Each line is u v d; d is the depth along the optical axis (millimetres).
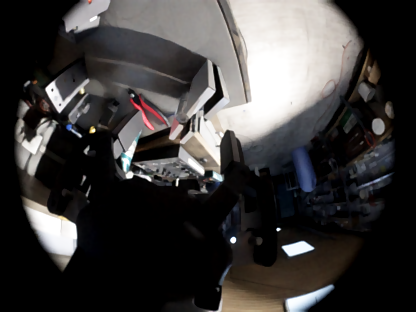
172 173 501
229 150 79
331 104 830
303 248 925
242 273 890
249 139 1726
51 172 144
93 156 52
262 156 2328
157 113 217
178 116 112
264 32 454
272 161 2636
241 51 119
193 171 458
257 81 854
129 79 149
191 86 143
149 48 109
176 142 345
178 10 66
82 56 72
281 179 4065
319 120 1153
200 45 114
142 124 94
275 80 807
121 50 99
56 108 60
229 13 71
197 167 462
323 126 1254
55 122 168
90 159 53
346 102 574
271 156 2341
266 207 51
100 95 162
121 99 185
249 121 1354
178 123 126
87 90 139
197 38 105
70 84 75
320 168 1806
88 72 106
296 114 1145
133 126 78
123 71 132
